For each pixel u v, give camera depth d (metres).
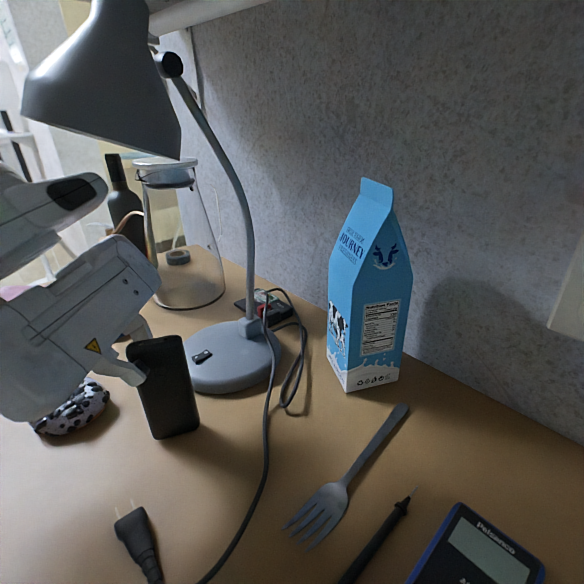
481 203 0.382
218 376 0.444
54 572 0.273
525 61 0.314
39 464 0.355
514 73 0.323
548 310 0.369
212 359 0.468
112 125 0.262
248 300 0.494
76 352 0.262
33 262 2.804
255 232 0.736
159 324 0.591
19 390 0.220
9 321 0.230
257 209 0.702
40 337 0.246
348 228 0.412
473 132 0.365
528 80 0.317
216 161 0.754
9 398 0.222
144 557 0.272
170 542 0.293
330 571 0.276
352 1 0.413
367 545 0.285
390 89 0.415
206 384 0.438
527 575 0.252
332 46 0.453
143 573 0.268
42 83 0.249
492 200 0.373
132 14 0.277
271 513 0.315
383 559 0.284
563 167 0.319
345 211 0.531
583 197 0.316
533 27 0.302
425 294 0.475
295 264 0.670
